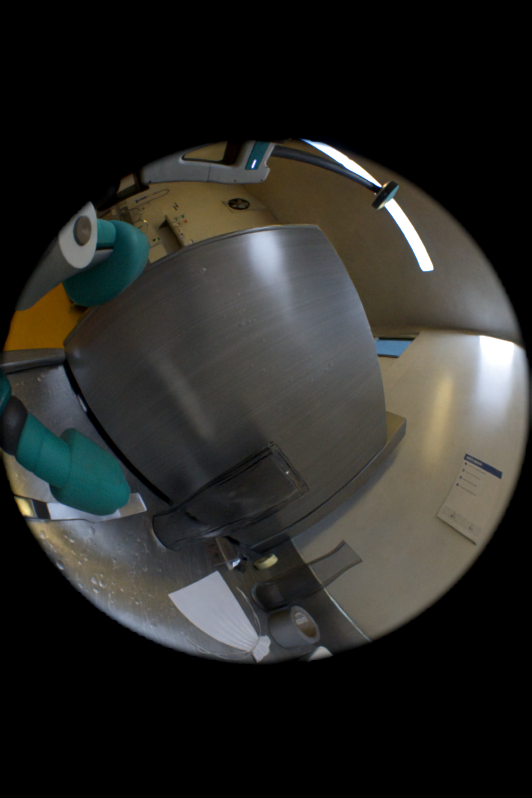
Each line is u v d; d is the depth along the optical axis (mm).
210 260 156
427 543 150
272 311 203
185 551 152
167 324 164
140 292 137
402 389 693
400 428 410
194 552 165
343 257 1442
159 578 77
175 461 207
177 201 943
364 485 442
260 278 184
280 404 240
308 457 287
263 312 199
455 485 203
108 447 156
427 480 299
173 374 182
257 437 241
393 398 687
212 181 97
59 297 446
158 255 1314
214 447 222
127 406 168
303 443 273
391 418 459
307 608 139
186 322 171
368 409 318
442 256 379
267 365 219
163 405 186
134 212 716
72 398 115
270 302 198
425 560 112
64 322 600
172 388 185
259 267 179
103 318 125
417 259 666
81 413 126
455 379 464
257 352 211
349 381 277
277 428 248
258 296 191
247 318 195
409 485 335
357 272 1460
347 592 165
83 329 114
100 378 144
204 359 191
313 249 192
